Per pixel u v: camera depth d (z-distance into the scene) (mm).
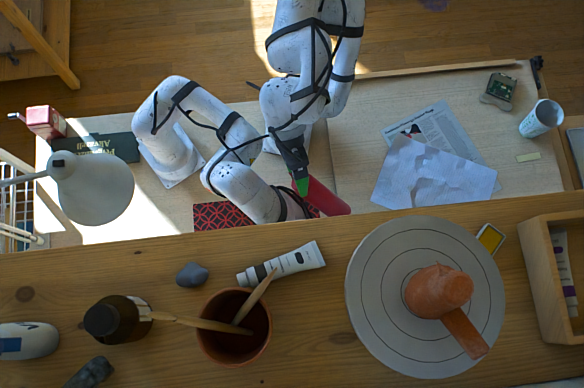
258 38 2203
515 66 1332
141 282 517
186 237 530
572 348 504
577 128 1313
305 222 536
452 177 1245
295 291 516
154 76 2148
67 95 2120
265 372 495
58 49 2002
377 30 2220
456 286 369
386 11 2246
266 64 2169
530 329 509
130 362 496
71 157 702
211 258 525
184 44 2191
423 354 440
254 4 2249
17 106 2104
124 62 2164
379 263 461
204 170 988
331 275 521
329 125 1281
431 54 2190
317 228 534
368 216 539
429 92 1309
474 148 1267
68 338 502
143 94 2125
